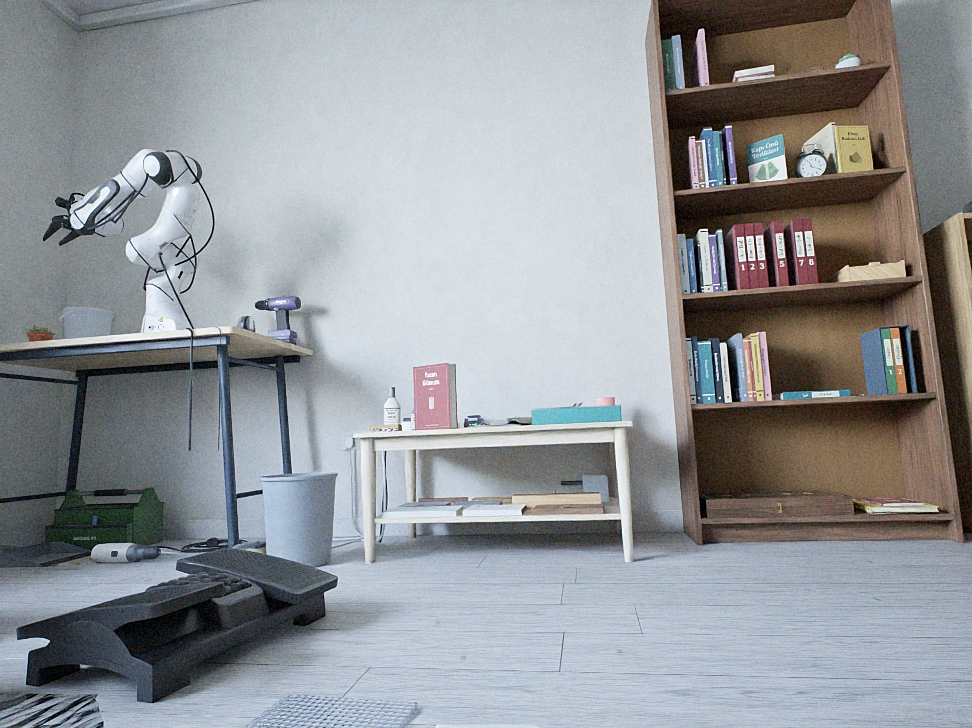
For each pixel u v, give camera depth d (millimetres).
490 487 2388
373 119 2665
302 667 1022
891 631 1078
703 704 822
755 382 2012
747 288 2051
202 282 2721
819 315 2231
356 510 2473
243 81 2806
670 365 2321
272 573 1258
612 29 2519
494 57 2598
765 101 2224
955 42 2275
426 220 2566
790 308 2251
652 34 2246
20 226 2630
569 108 2512
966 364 1932
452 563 1832
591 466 2329
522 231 2486
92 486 2699
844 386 2188
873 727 741
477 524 2368
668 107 2238
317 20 2774
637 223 2407
